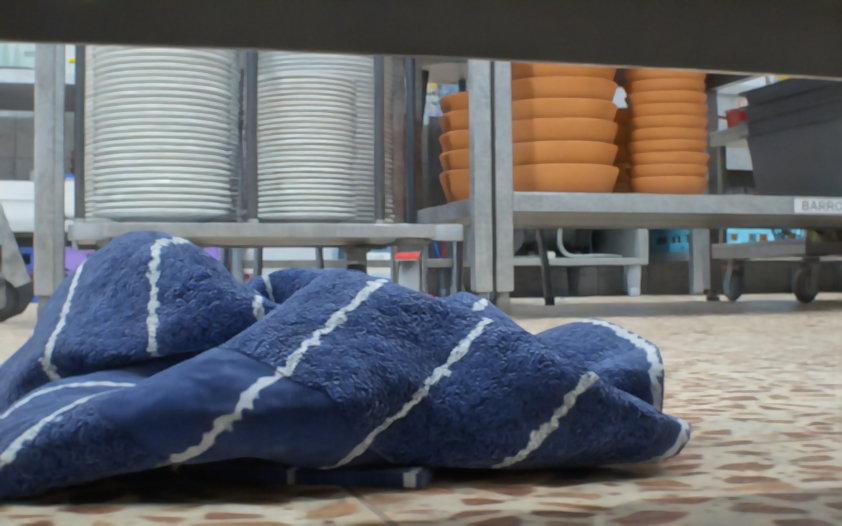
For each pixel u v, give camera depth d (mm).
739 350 964
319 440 324
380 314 355
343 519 288
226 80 1774
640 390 378
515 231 4630
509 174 1804
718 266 3393
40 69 1623
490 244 1794
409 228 1767
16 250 1881
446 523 282
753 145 2461
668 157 1926
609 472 354
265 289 466
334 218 1795
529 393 341
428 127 5035
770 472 348
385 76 2078
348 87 1818
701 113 1954
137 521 285
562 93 1860
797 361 823
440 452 339
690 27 364
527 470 361
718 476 343
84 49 1648
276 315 353
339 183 1790
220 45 325
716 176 3396
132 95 1698
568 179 1858
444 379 346
